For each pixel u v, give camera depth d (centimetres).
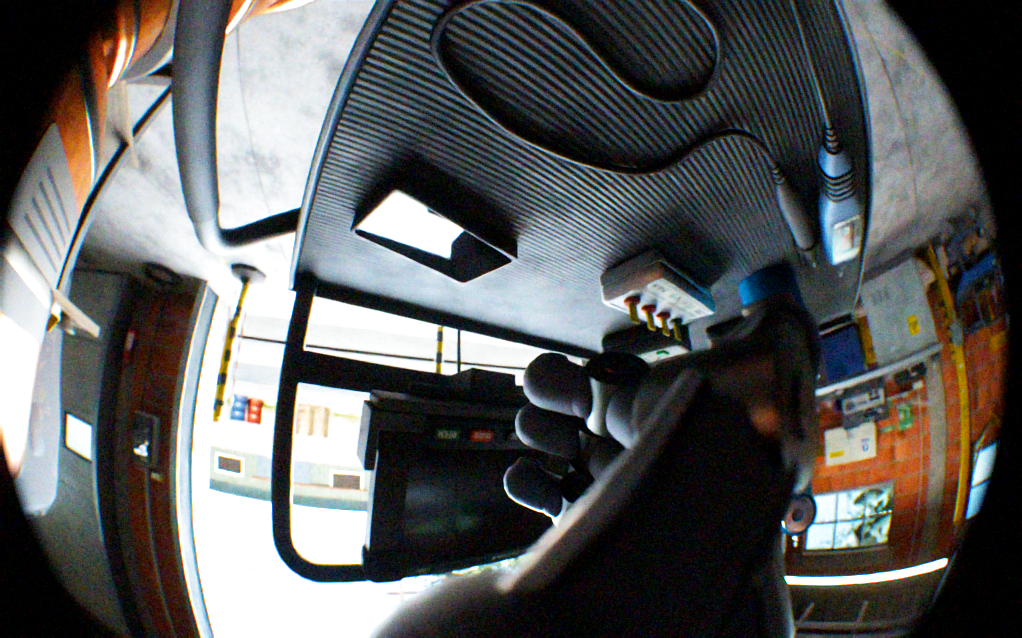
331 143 16.7
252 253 164.2
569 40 11.3
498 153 18.6
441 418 27.4
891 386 211.8
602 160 18.8
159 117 60.1
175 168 88.1
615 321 45.4
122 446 134.8
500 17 10.3
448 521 27.8
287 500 24.5
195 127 10.1
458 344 44.3
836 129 11.0
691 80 12.2
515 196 22.4
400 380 35.9
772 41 8.0
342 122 15.3
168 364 179.6
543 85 13.9
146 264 148.4
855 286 30.1
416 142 17.4
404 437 25.2
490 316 43.6
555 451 7.2
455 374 36.5
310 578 22.8
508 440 31.0
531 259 30.4
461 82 13.4
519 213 24.2
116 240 114.1
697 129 15.2
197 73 7.3
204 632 103.9
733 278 32.2
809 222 18.7
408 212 21.3
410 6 9.4
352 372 32.8
